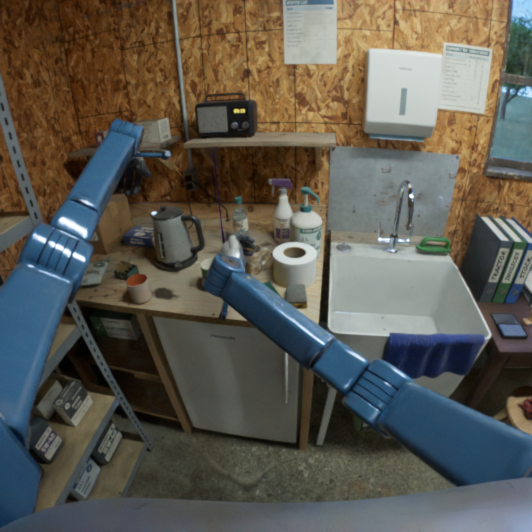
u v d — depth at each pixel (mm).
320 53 1176
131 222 1558
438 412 359
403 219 1503
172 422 1604
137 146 760
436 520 81
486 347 1146
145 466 1376
